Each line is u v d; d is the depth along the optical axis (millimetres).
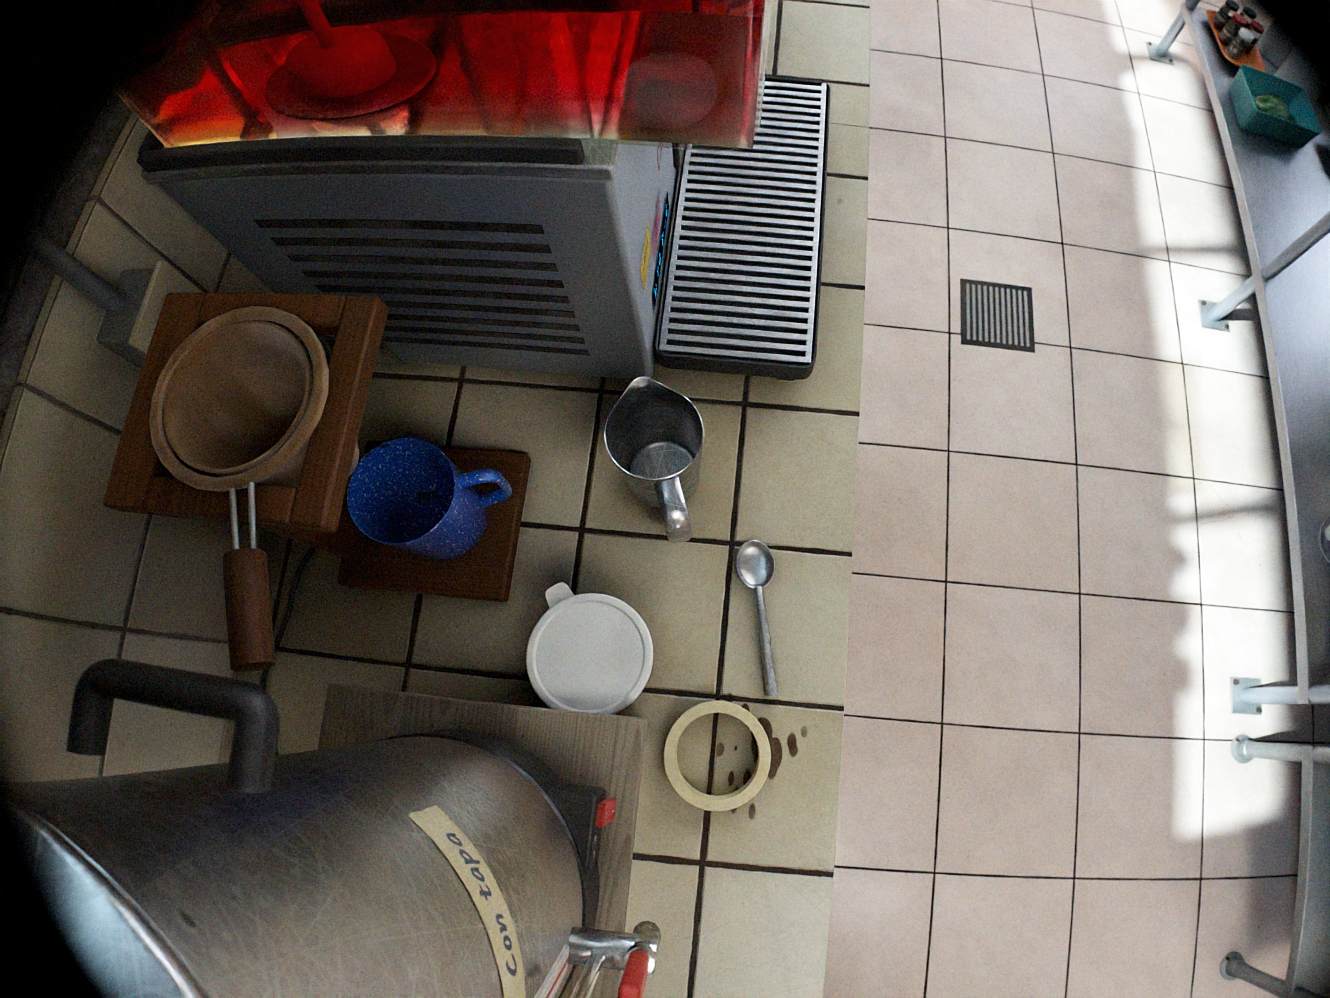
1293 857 1416
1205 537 1585
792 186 680
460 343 616
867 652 1522
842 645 633
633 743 508
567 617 554
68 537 422
